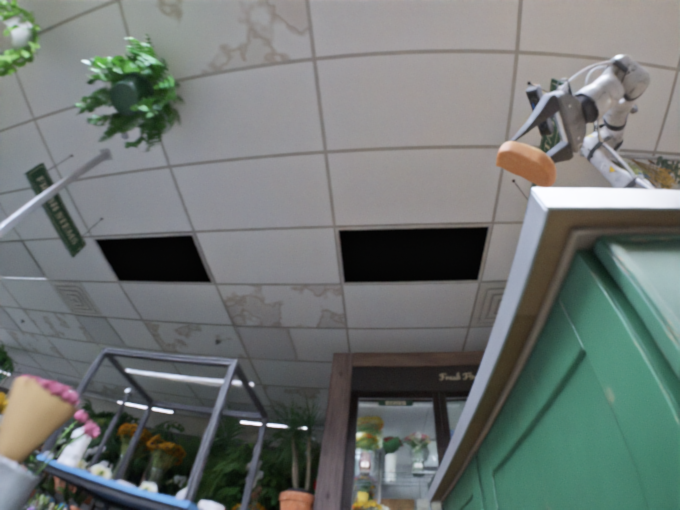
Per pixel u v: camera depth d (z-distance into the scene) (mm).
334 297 3066
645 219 281
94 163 2214
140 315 3598
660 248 253
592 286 267
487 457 538
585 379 274
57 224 2269
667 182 1460
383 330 3288
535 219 310
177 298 3321
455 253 2625
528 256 329
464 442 615
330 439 2541
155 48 1869
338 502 2131
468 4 1588
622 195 289
